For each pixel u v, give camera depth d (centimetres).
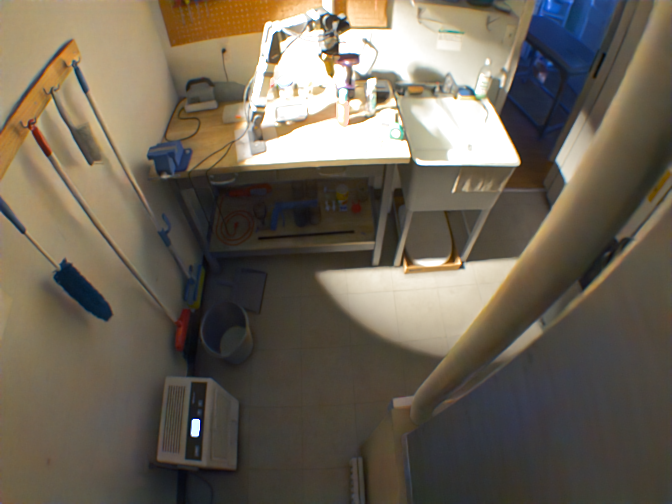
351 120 153.5
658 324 10.4
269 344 192.0
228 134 150.3
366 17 143.6
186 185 153.2
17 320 61.9
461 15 143.4
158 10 131.4
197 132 152.3
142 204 135.0
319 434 166.0
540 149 281.2
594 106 178.7
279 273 216.3
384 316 200.4
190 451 117.3
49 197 76.7
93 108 90.2
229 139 148.4
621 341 12.8
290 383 180.3
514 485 22.2
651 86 11.4
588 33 295.2
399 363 185.3
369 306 203.9
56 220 80.1
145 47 129.8
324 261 220.6
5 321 57.4
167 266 158.8
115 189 113.4
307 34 151.3
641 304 11.5
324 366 185.3
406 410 70.7
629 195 15.3
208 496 147.5
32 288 68.8
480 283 210.3
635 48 130.5
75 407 81.2
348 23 122.2
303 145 144.7
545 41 242.5
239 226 205.0
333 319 199.9
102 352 100.0
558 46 240.4
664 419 9.3
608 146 15.4
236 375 182.1
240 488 150.7
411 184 158.5
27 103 62.8
